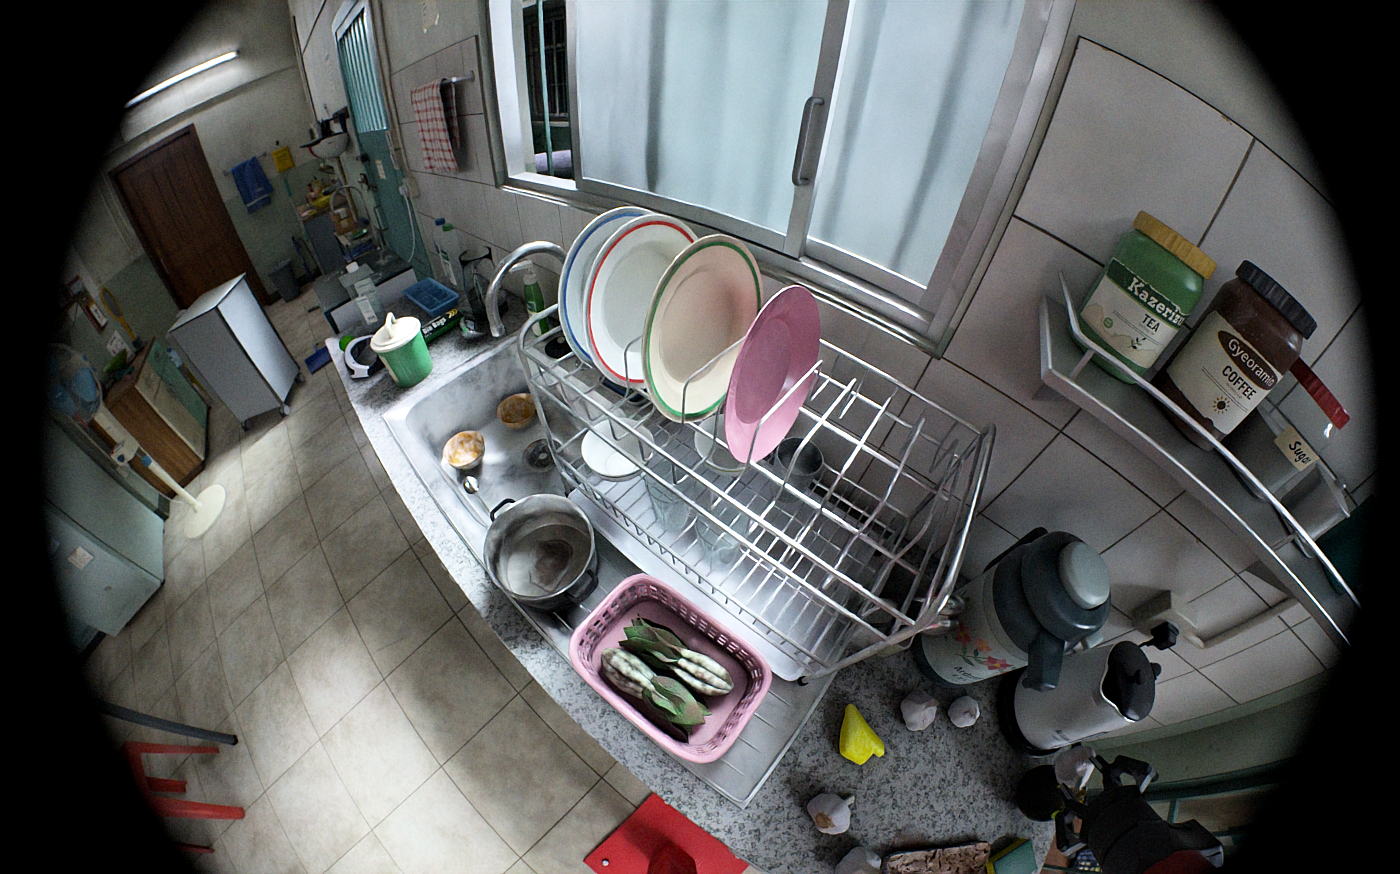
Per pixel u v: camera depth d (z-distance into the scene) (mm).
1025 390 404
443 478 690
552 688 487
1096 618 296
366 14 701
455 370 892
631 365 471
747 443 411
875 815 390
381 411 790
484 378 950
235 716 736
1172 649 369
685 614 546
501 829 813
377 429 754
